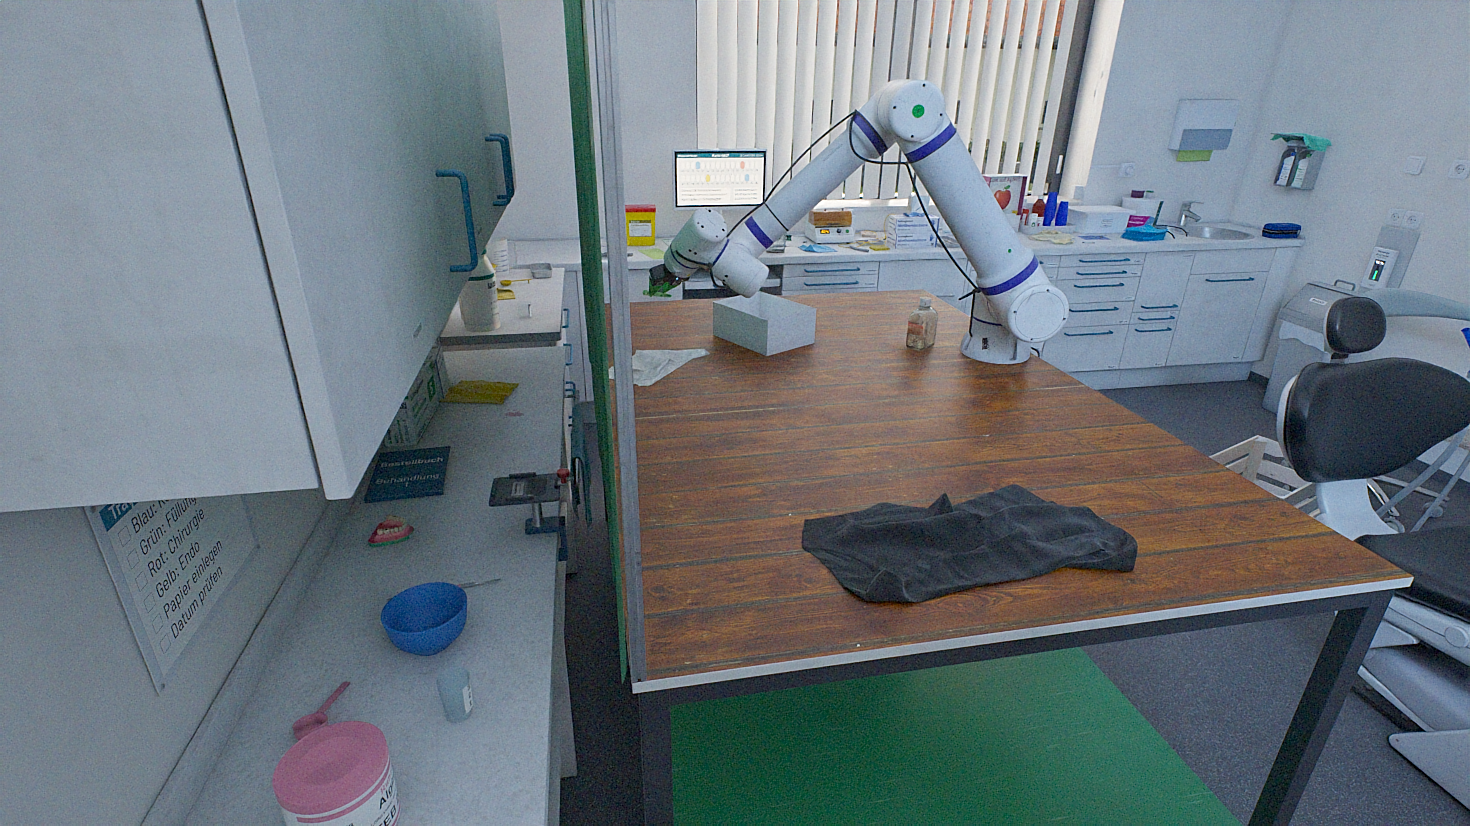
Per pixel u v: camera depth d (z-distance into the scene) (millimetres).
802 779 1667
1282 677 2298
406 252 809
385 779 837
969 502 1460
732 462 1609
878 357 2227
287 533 1231
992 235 1891
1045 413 1864
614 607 2560
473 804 893
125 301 496
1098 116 4243
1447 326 3512
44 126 450
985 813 1596
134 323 503
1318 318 3824
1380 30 3720
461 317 2646
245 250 497
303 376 537
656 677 1032
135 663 825
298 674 1083
